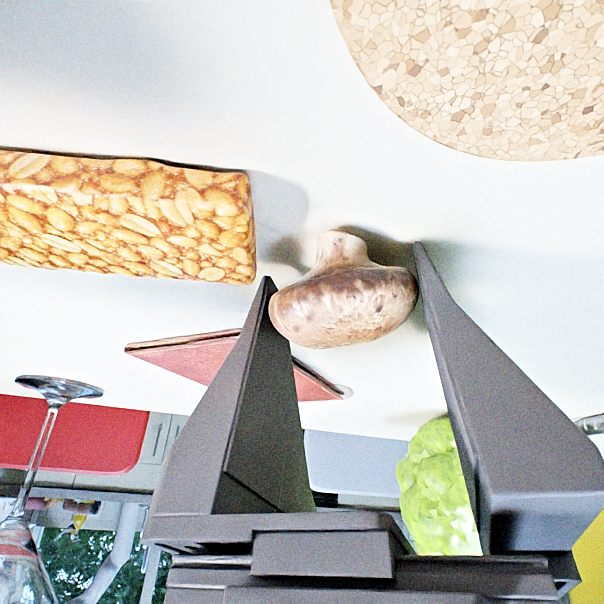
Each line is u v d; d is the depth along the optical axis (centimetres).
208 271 12.5
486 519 9.4
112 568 204.2
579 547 108.4
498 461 7.5
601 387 25.7
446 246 12.9
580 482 6.9
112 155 10.3
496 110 7.8
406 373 25.9
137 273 13.0
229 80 8.2
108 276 16.5
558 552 10.3
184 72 8.1
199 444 10.1
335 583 7.7
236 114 8.9
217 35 7.4
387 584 7.4
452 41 6.7
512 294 15.5
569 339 19.1
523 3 6.1
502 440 7.7
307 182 10.7
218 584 8.4
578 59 6.8
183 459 10.0
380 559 7.3
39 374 33.3
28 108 9.2
